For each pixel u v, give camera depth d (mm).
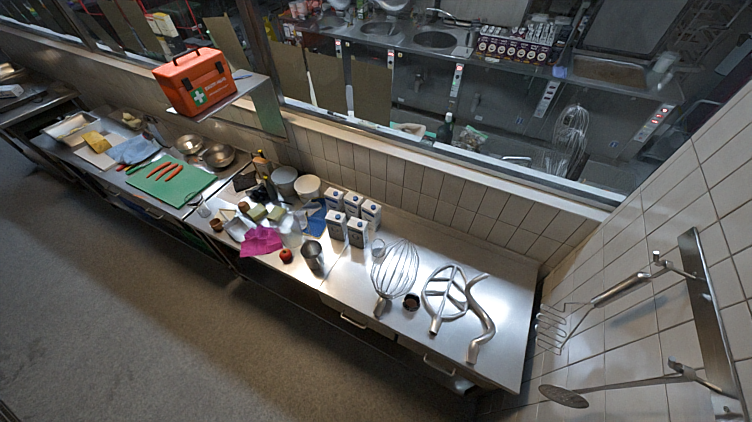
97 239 2702
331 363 2016
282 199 1821
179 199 1796
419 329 1303
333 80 1381
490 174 1316
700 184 720
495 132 3728
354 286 1438
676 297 661
